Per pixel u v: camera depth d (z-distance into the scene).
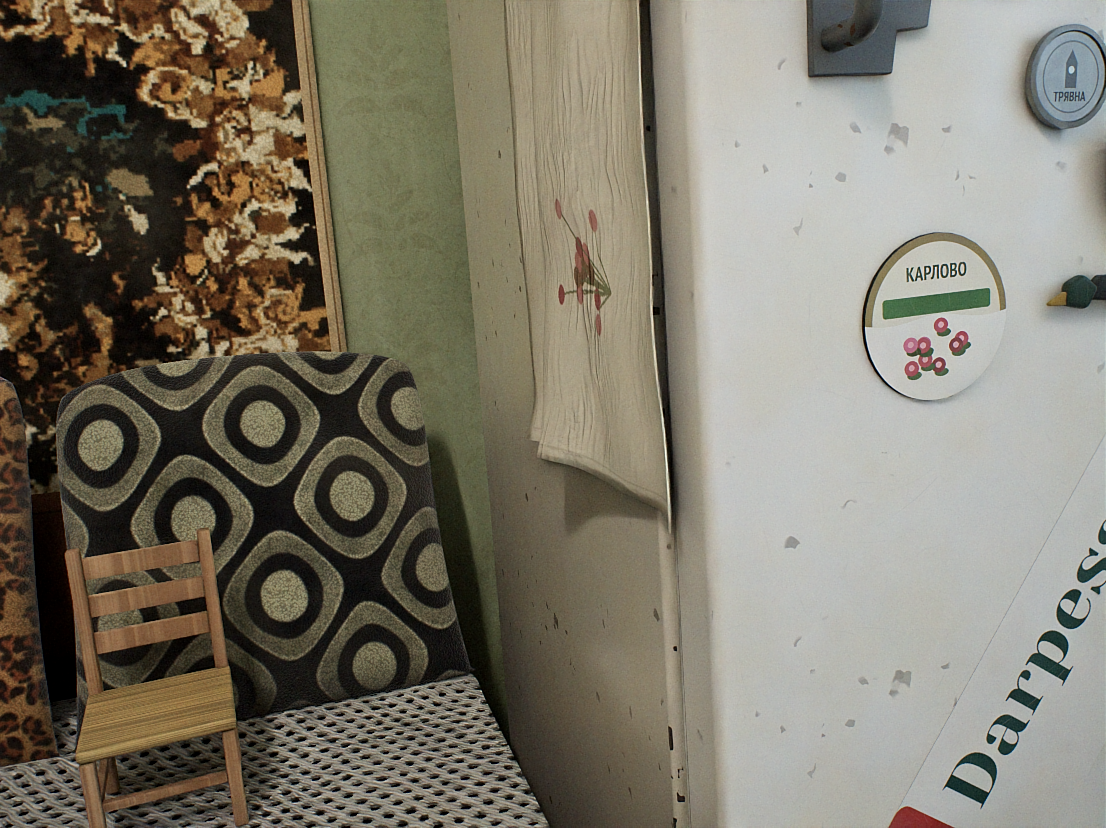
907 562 0.536
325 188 1.034
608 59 0.535
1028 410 0.545
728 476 0.494
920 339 0.513
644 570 0.594
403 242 1.076
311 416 0.905
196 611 0.829
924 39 0.489
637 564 0.604
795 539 0.512
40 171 0.952
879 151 0.491
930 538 0.538
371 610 0.893
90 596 0.735
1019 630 0.567
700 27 0.453
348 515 0.872
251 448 0.870
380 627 0.892
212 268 1.013
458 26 0.902
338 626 0.868
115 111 0.964
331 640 0.865
